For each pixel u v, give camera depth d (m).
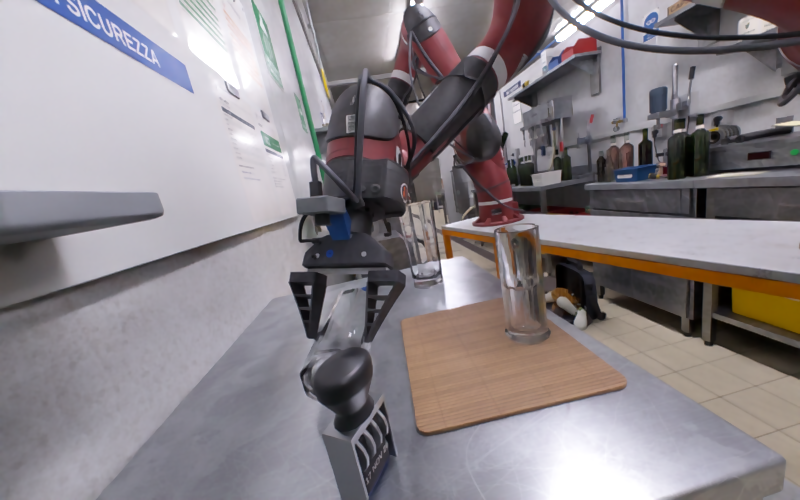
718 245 0.537
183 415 0.305
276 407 0.290
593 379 0.243
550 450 0.194
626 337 1.730
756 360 1.385
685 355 1.502
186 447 0.260
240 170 0.609
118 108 0.319
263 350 0.416
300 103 1.752
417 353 0.329
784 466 0.165
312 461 0.221
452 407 0.242
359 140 0.292
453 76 0.519
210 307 0.431
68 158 0.251
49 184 0.232
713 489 0.160
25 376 0.203
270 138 0.886
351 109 0.351
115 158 0.300
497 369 0.278
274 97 1.121
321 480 0.204
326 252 0.335
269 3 1.447
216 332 0.432
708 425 0.191
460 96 0.509
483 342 0.326
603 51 2.530
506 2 0.494
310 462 0.220
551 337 0.311
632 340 1.694
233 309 0.494
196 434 0.274
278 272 0.749
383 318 0.316
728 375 1.333
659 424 0.198
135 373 0.287
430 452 0.210
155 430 0.296
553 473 0.180
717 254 0.500
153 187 0.346
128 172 0.313
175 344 0.347
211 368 0.394
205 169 0.472
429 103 0.515
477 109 0.535
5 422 0.188
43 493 0.199
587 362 0.264
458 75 0.514
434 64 0.878
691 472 0.166
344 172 0.333
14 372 0.198
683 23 1.756
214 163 0.506
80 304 0.250
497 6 0.515
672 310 1.660
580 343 0.292
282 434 0.253
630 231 0.726
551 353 0.285
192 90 0.484
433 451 0.210
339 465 0.175
